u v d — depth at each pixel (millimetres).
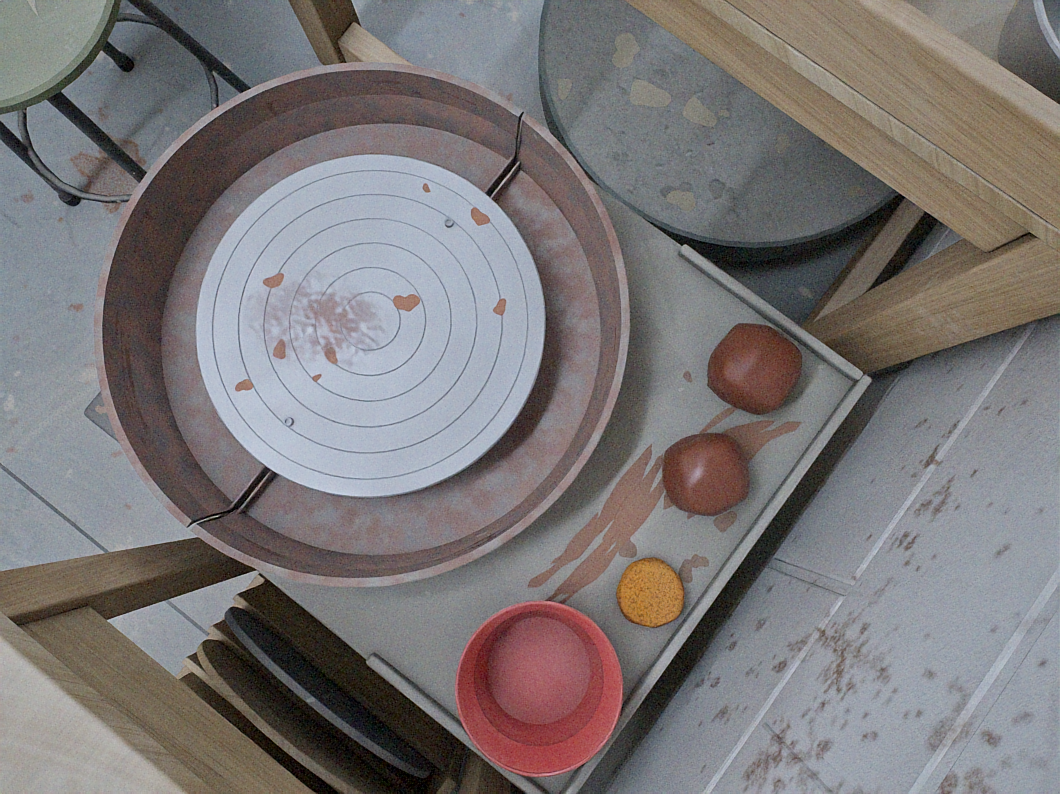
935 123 499
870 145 577
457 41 1317
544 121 1298
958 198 564
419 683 743
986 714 420
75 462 1228
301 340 719
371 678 1003
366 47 1193
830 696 568
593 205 704
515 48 1315
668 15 603
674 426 773
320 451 706
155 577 707
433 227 732
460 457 705
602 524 761
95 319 688
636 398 777
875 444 825
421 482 702
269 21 1322
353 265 728
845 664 579
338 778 762
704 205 1111
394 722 930
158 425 734
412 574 660
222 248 730
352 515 753
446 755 948
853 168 1117
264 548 699
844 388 778
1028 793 359
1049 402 573
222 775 533
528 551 758
